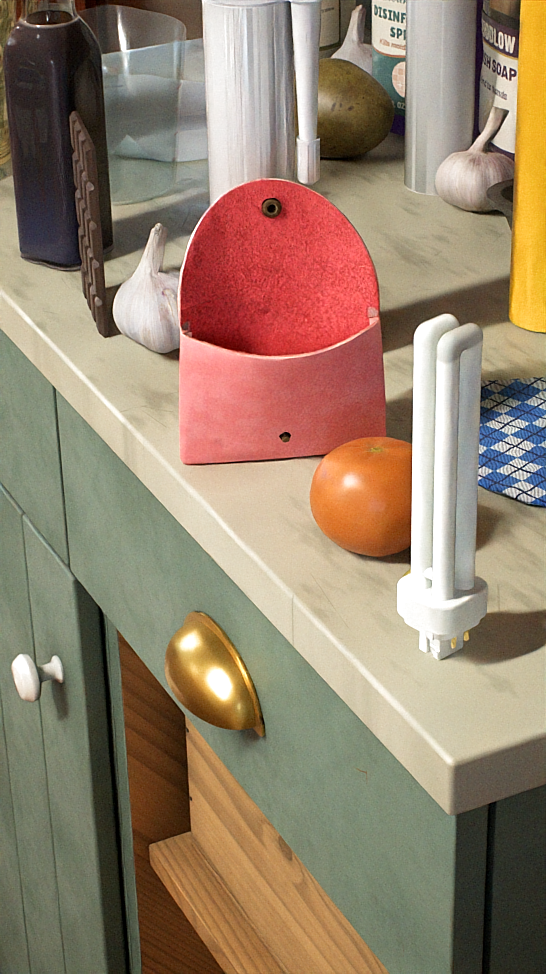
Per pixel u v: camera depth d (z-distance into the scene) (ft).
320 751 3.280
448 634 2.933
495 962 3.044
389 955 3.218
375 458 3.180
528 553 3.245
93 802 4.641
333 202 4.615
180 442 3.501
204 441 3.495
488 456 3.512
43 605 4.608
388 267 4.279
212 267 3.418
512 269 3.962
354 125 4.715
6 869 5.619
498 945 3.029
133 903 4.761
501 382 3.759
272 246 3.433
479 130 4.732
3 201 4.666
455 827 2.885
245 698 3.491
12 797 5.344
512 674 2.949
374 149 4.919
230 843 4.402
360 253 3.422
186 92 5.257
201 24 9.705
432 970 3.076
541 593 3.140
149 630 3.943
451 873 2.929
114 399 3.760
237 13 3.453
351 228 3.411
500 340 3.950
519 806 2.916
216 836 4.478
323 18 5.261
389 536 3.170
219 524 3.362
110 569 4.080
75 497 4.181
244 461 3.537
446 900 2.967
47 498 4.371
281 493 3.434
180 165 4.850
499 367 3.844
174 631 3.806
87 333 4.019
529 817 2.936
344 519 3.169
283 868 4.133
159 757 4.575
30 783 5.126
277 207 3.397
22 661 4.549
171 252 4.376
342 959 3.950
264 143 3.569
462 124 4.571
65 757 4.751
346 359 3.413
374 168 4.804
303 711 3.306
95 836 4.690
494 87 4.597
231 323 3.473
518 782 2.843
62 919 5.161
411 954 3.136
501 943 3.031
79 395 3.885
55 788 4.906
